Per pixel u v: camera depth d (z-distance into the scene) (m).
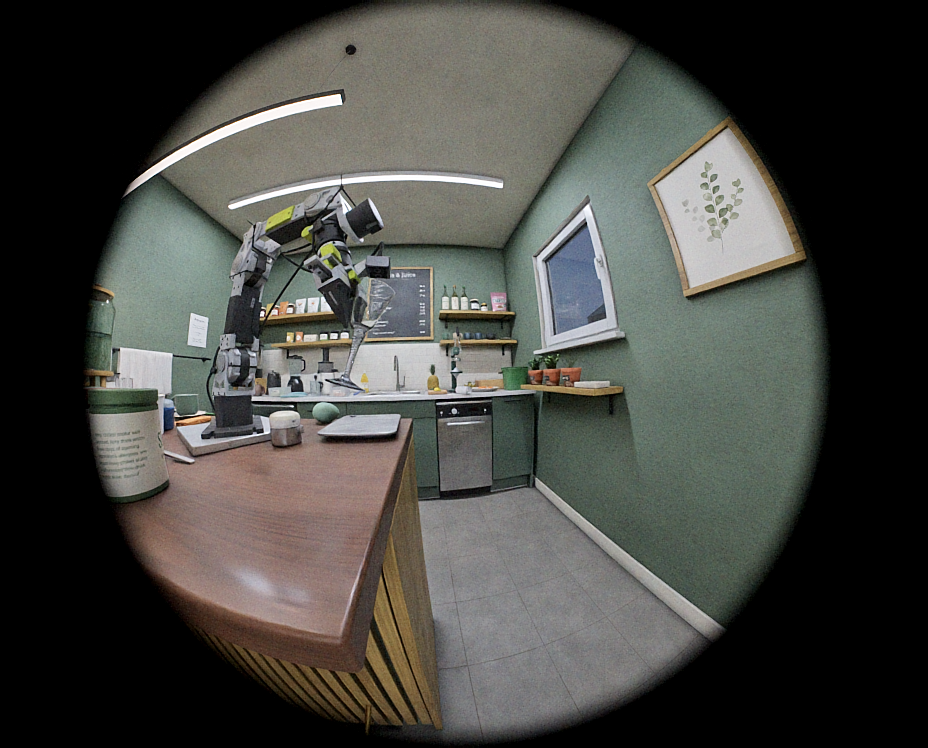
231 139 0.554
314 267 0.237
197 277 1.060
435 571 0.864
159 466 0.101
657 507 0.613
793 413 0.190
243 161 0.741
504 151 1.079
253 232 0.311
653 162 0.495
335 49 0.335
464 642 0.469
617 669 0.240
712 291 0.431
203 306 1.176
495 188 1.448
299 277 2.029
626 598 0.508
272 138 0.687
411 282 2.210
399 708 0.152
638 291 0.759
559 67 0.463
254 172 0.864
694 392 0.527
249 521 0.114
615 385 0.940
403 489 0.315
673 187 0.454
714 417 0.443
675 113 0.299
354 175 1.170
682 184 0.414
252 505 0.136
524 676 0.310
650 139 0.456
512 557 0.938
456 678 0.325
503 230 2.035
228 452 0.241
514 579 0.781
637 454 0.773
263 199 1.135
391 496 0.215
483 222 1.910
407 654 0.175
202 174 0.650
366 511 0.165
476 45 0.408
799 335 0.176
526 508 1.416
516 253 2.034
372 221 0.309
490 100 0.713
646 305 0.727
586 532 1.012
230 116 0.422
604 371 1.018
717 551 0.310
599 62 0.376
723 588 0.229
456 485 1.611
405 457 0.382
